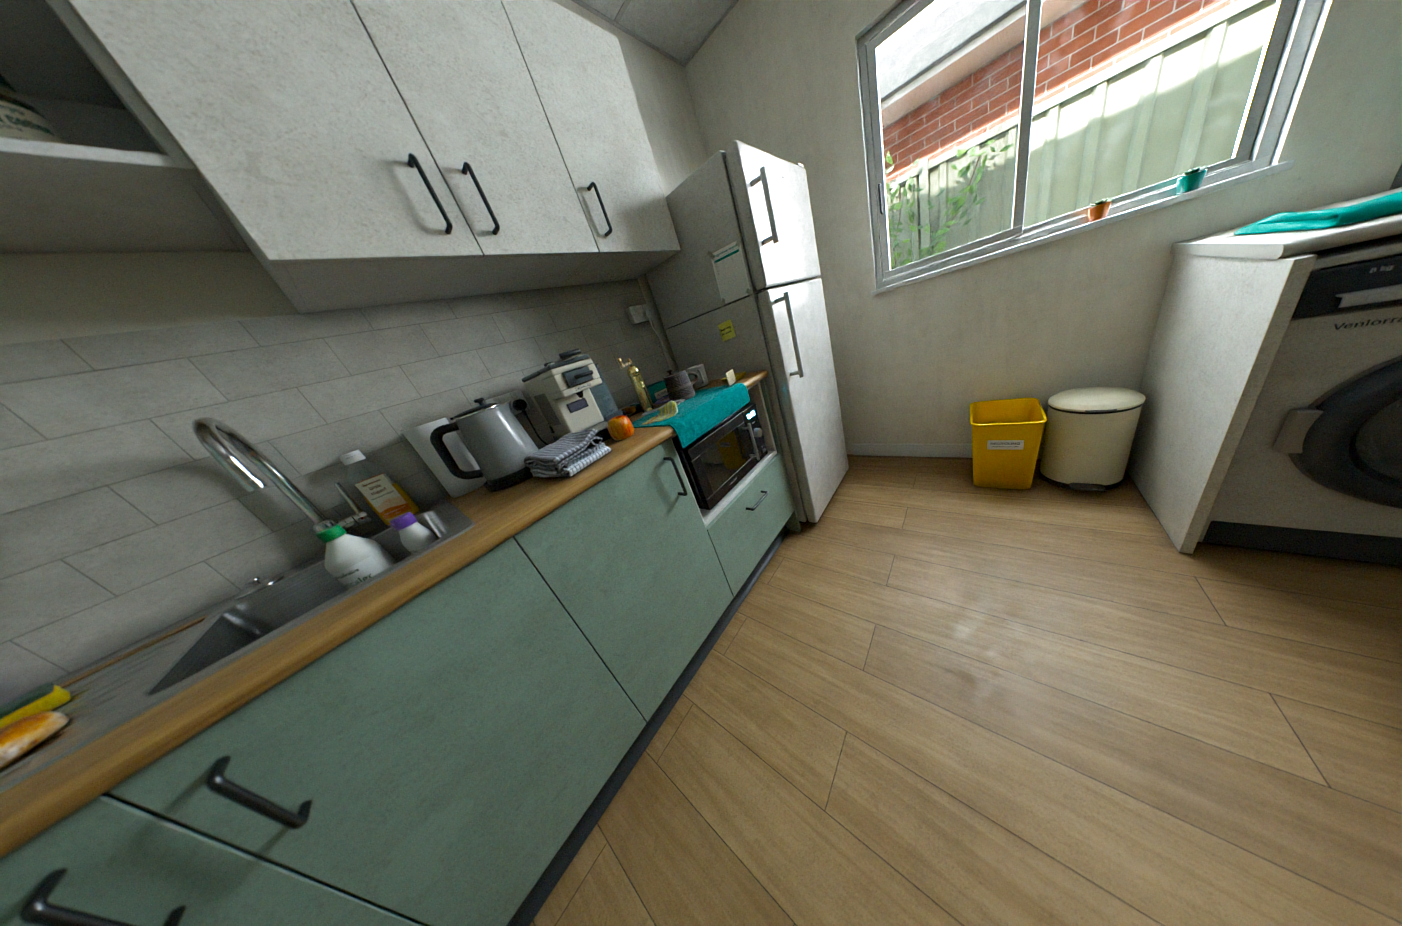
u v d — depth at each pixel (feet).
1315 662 2.264
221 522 2.177
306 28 1.784
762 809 2.446
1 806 0.978
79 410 1.821
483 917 1.897
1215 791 1.921
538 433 3.748
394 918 1.596
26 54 1.561
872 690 2.933
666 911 2.144
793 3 4.297
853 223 5.082
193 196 1.711
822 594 4.041
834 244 5.379
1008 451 4.459
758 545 4.251
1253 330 2.435
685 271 4.285
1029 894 1.805
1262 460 2.704
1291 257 2.192
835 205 5.108
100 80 1.735
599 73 3.143
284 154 1.740
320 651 1.349
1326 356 2.309
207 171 1.568
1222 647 2.480
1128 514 3.749
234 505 2.214
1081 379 4.401
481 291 3.188
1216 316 2.817
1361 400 2.239
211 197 1.750
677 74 5.308
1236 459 2.785
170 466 2.033
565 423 3.157
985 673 2.789
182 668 1.543
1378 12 2.458
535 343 3.695
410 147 2.121
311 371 2.454
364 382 2.668
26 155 1.303
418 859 1.660
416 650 1.631
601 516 2.428
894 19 3.929
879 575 4.038
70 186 1.468
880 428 6.469
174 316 2.042
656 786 2.777
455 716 1.764
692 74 5.410
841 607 3.795
